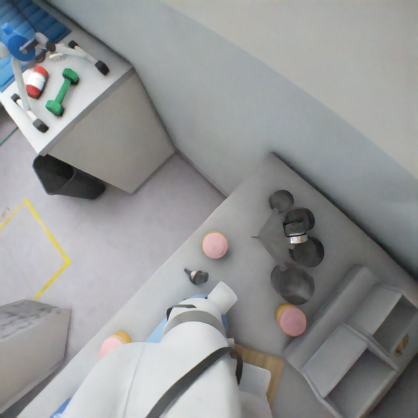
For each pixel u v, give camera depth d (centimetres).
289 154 40.1
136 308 38.4
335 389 29.6
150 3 33.4
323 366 28.5
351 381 28.6
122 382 9.7
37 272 132.1
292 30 20.2
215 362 11.7
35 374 95.3
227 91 39.0
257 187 41.6
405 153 21.0
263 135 42.0
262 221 40.1
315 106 26.1
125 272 128.2
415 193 23.7
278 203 40.6
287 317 32.1
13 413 113.3
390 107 18.7
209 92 44.6
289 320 31.4
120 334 36.3
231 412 9.1
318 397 25.1
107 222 135.8
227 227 40.4
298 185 41.1
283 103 30.3
